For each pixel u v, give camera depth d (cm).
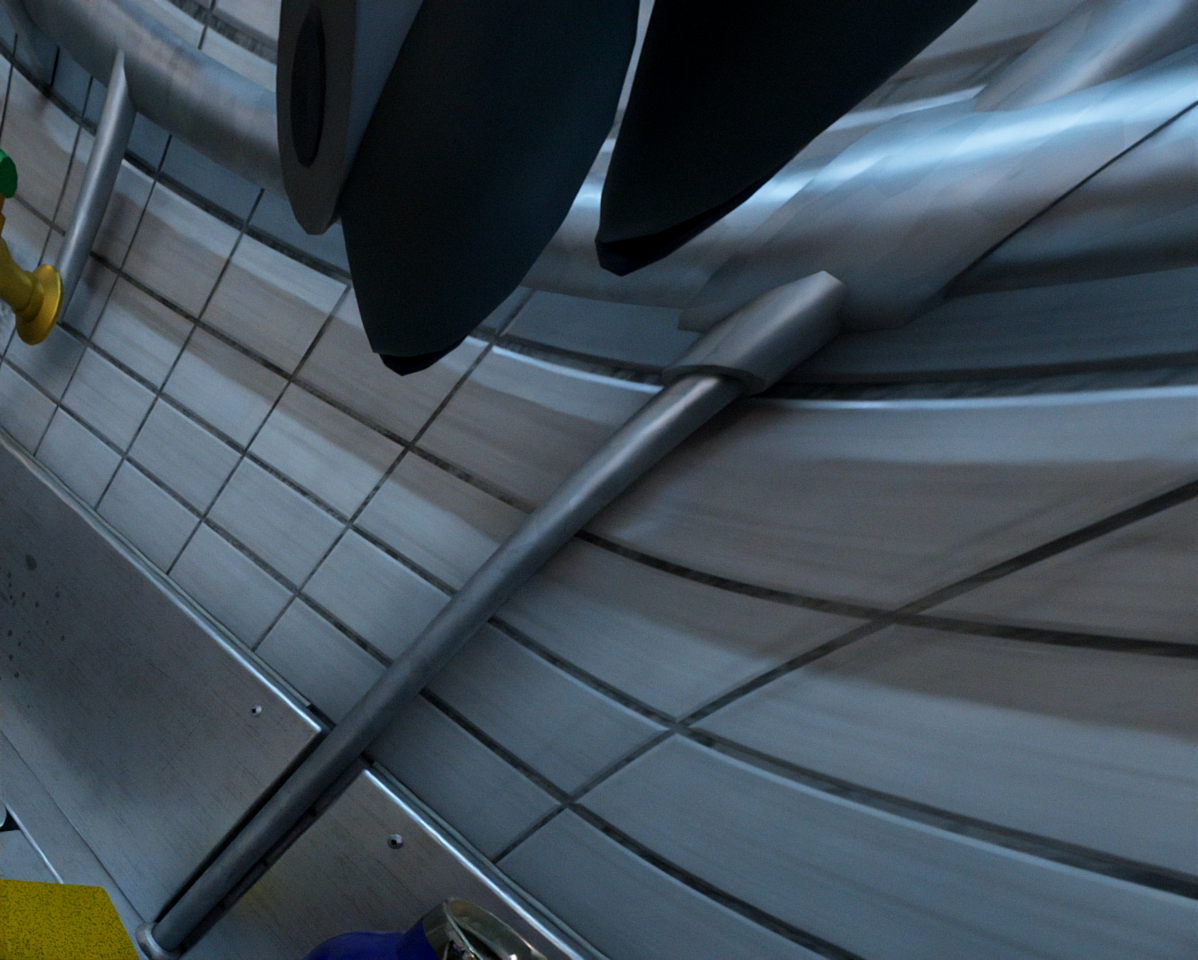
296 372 43.8
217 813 46.0
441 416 38.3
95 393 55.2
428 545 38.7
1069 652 29.0
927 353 30.5
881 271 28.3
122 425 53.4
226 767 45.4
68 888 42.2
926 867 29.9
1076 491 29.1
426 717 39.0
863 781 30.2
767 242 29.3
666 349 33.4
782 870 31.1
